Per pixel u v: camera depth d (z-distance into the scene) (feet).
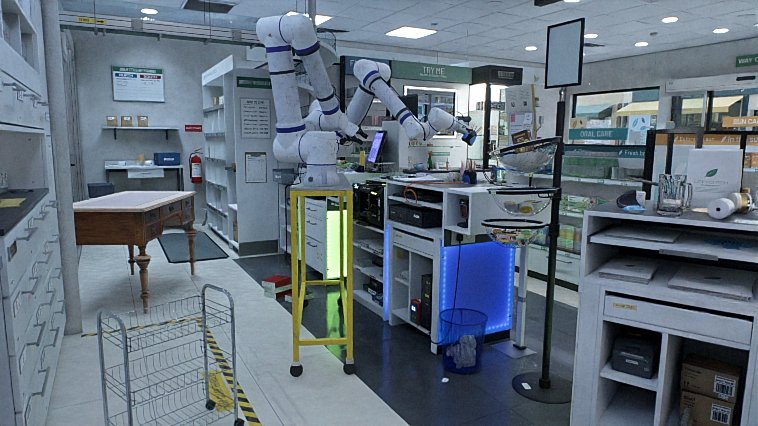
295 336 8.710
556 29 7.842
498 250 10.217
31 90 7.810
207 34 14.527
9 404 5.117
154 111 23.113
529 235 8.227
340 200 12.201
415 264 10.520
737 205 6.214
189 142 24.020
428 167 20.618
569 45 7.645
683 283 6.055
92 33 21.545
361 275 13.239
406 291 11.416
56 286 9.181
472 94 21.540
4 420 5.113
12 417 5.144
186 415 7.564
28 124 7.023
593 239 6.458
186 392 8.254
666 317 6.020
